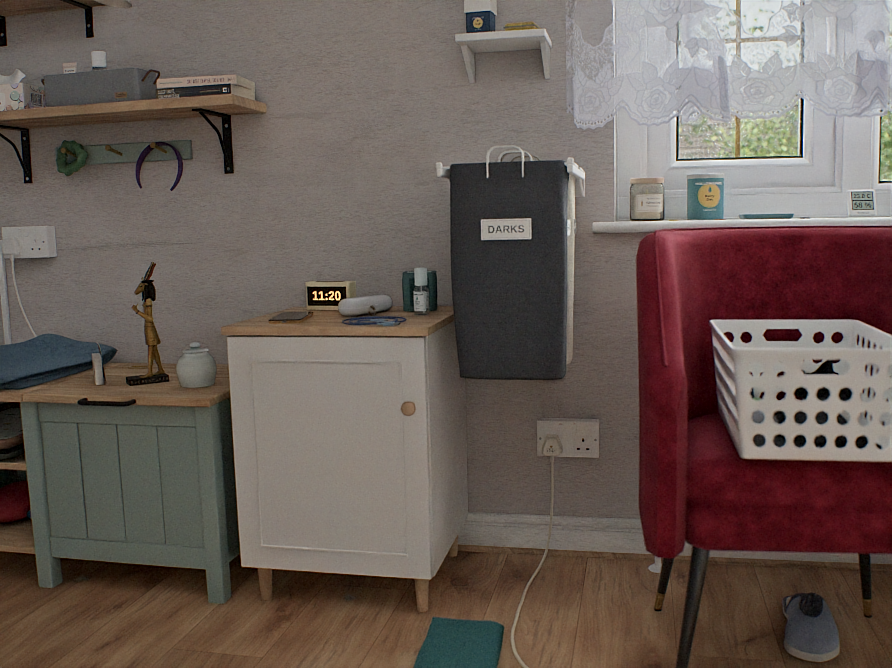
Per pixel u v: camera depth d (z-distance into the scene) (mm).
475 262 1763
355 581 2030
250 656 1681
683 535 1409
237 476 1866
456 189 1752
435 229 2132
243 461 1858
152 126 2251
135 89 2089
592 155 2032
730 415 1438
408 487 1788
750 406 1319
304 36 2135
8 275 2401
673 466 1374
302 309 2137
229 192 2231
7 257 2352
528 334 1764
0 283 2395
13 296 2407
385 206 2151
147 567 2132
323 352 1787
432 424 1804
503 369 1787
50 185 2336
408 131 2114
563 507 2159
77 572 2105
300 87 2155
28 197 2355
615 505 2131
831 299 1669
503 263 1753
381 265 2173
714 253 1692
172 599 1946
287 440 1830
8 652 1701
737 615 1801
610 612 1836
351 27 2108
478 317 1780
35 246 2329
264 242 2229
